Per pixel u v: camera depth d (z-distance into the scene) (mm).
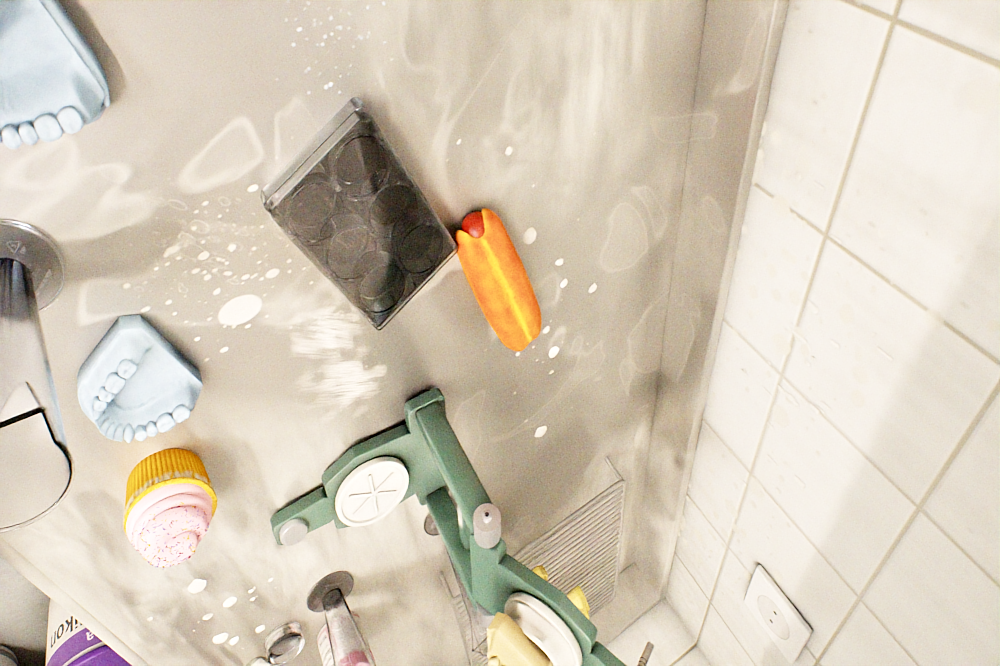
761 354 626
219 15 329
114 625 519
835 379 548
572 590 893
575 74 474
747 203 569
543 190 520
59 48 287
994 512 454
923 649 568
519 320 543
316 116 385
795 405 606
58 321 367
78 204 340
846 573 628
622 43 483
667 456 854
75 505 438
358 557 654
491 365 605
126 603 513
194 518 437
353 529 624
